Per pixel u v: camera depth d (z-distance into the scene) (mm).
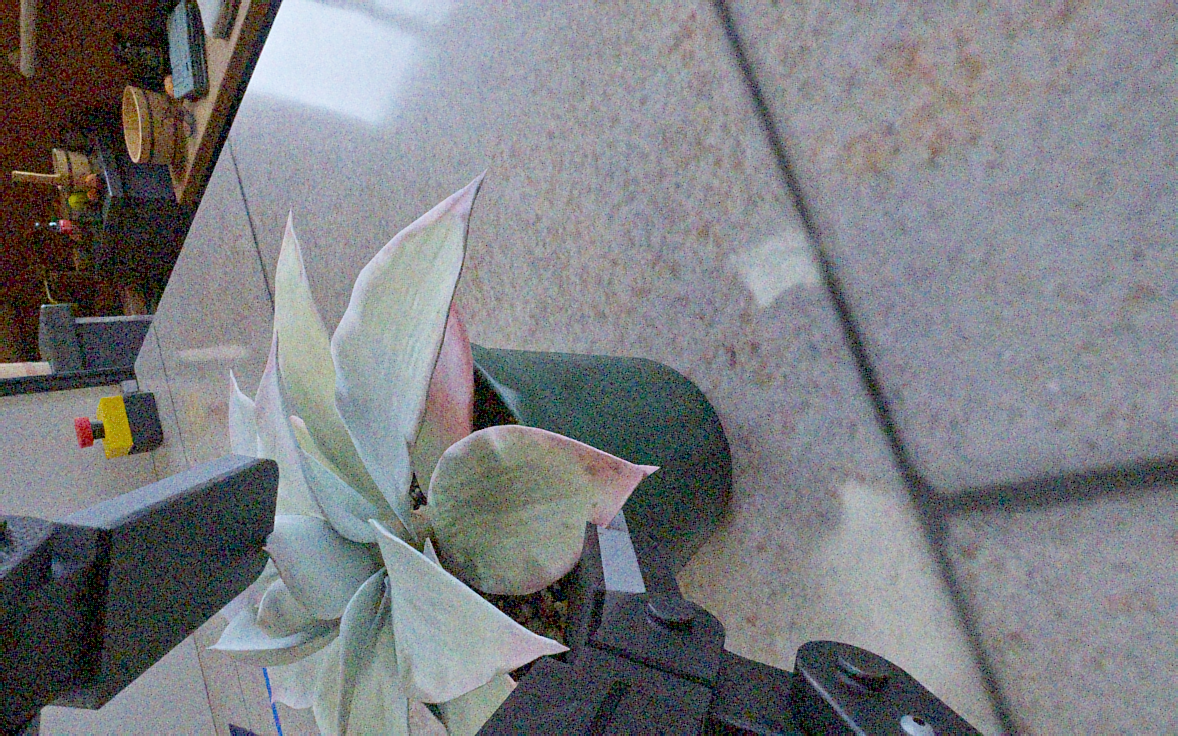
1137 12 109
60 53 1738
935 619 148
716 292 178
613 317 207
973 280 133
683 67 175
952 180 133
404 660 97
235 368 508
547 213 223
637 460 135
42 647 58
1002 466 134
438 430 125
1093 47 114
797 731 52
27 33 1578
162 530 71
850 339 153
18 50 1687
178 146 1802
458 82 248
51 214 2390
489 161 241
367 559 120
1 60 1699
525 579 98
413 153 278
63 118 1962
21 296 2881
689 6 171
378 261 97
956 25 129
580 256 214
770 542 177
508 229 239
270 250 417
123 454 754
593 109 201
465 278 263
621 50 190
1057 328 124
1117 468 120
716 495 170
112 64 1829
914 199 138
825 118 150
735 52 164
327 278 360
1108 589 124
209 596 84
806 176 155
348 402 112
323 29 322
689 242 182
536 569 96
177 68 1627
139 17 1712
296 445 104
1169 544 116
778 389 168
